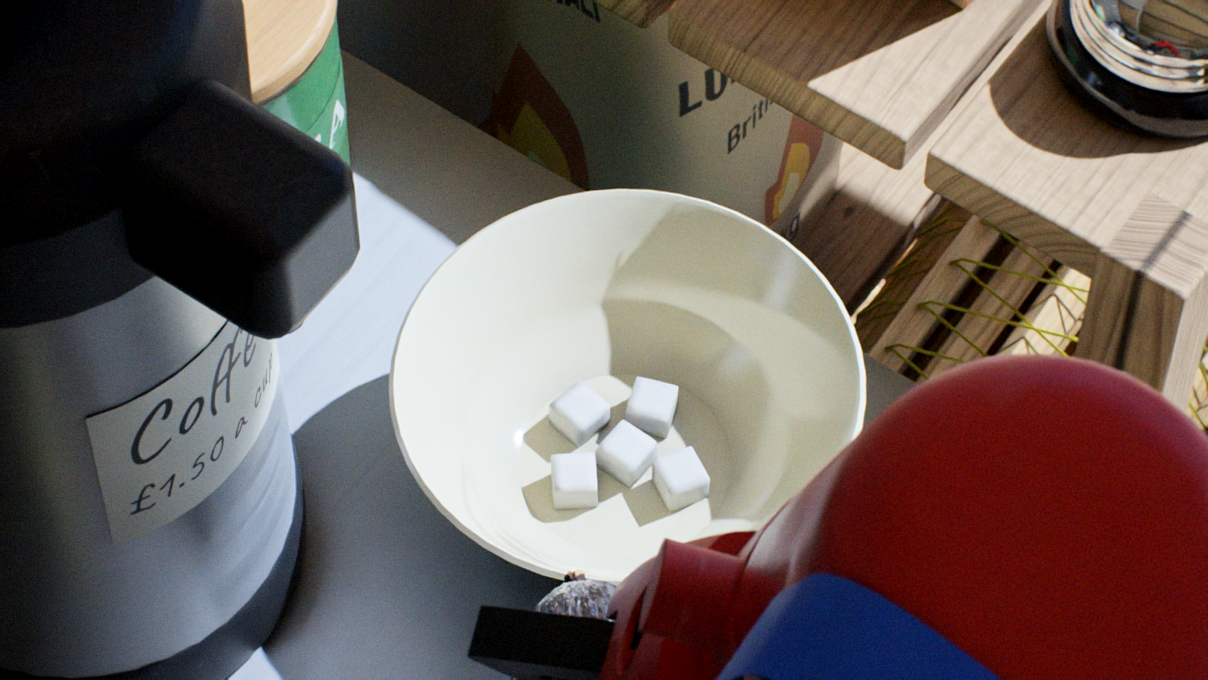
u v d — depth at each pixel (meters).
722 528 1.147
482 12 1.623
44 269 0.908
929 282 1.485
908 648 0.532
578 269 1.180
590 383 1.189
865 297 1.629
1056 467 0.542
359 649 1.136
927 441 0.543
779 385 1.166
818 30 1.185
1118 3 1.142
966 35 1.184
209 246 0.888
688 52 1.201
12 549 1.027
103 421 0.977
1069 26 1.164
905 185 1.650
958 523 0.538
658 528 1.155
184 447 1.011
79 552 1.030
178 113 0.902
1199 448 0.550
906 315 1.475
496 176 1.249
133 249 0.918
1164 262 1.129
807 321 1.155
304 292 0.903
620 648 0.711
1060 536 0.539
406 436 1.115
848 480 0.548
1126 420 0.546
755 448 1.165
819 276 1.151
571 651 0.742
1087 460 0.543
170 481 1.019
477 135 1.260
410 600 1.147
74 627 1.065
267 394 1.051
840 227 1.635
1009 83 1.172
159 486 1.017
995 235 1.501
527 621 0.752
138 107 0.893
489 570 1.154
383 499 1.170
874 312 1.531
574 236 1.175
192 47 0.905
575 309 1.185
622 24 1.358
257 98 1.139
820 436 1.135
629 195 1.171
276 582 1.118
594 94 1.412
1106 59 1.150
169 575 1.059
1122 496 0.542
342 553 1.157
